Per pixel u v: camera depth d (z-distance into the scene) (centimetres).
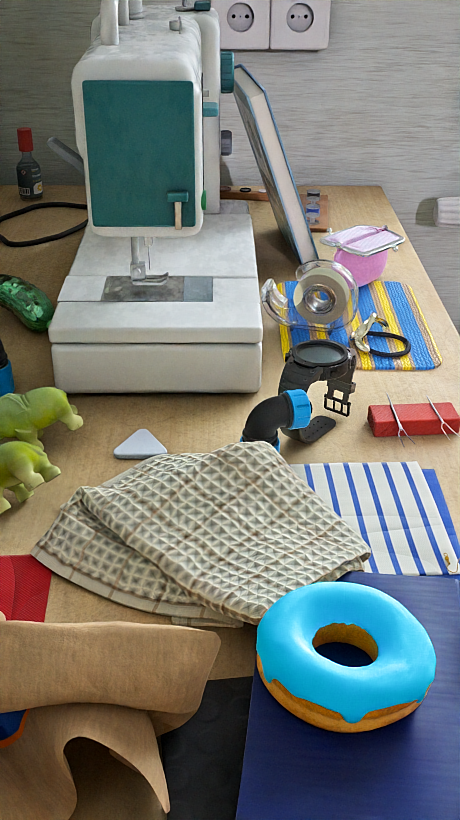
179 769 48.6
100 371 81.7
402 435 77.9
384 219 126.9
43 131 139.1
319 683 46.7
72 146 140.3
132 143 75.3
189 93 73.3
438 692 50.5
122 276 89.8
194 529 61.6
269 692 50.4
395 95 137.1
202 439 77.4
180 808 46.6
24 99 136.7
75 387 82.5
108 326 79.9
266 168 107.1
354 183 143.9
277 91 136.6
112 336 80.0
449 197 138.8
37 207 129.8
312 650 48.8
